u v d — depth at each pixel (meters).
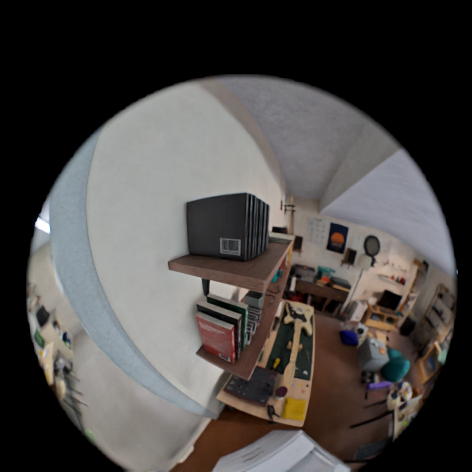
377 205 0.458
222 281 0.189
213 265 0.206
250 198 0.173
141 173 0.105
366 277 1.885
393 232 0.951
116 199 0.092
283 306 1.412
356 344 1.520
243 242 0.204
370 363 1.003
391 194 0.214
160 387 0.229
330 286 2.103
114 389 0.735
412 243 0.683
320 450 0.181
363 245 1.675
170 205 0.191
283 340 0.981
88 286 0.084
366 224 1.229
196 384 0.432
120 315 0.151
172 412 0.810
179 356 0.319
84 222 0.056
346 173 0.441
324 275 2.177
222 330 0.293
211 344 0.356
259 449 0.355
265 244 0.308
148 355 0.214
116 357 0.129
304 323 1.094
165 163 0.131
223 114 0.128
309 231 2.131
